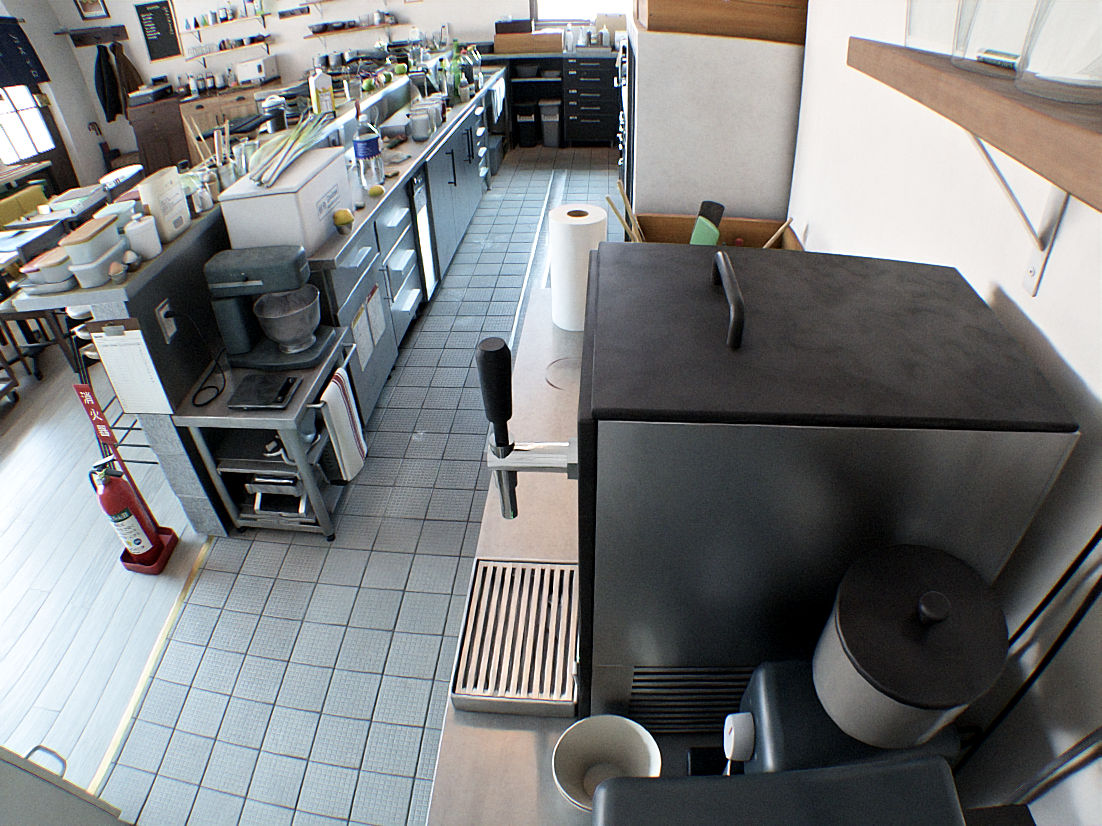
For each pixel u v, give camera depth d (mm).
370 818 1389
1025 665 449
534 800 603
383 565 2033
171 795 1374
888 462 388
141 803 1346
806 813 269
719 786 287
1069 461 417
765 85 1133
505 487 578
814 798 275
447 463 2401
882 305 474
